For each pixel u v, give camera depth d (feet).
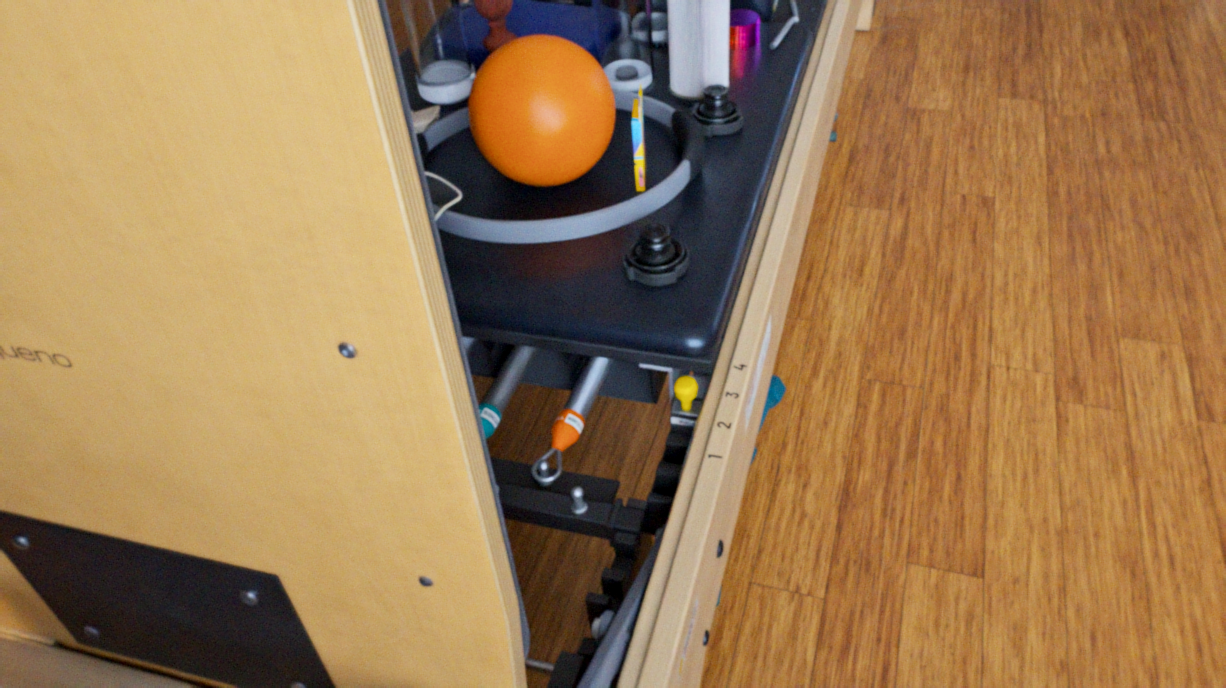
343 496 1.567
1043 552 4.151
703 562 2.550
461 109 3.890
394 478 1.486
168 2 1.008
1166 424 4.639
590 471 4.688
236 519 1.728
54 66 1.117
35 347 1.540
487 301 3.098
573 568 4.269
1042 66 7.432
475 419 1.508
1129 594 3.969
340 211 1.136
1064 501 4.343
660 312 2.988
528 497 2.890
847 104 7.221
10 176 1.273
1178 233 5.744
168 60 1.060
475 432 1.415
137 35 1.050
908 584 4.081
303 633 1.950
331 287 1.232
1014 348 5.111
